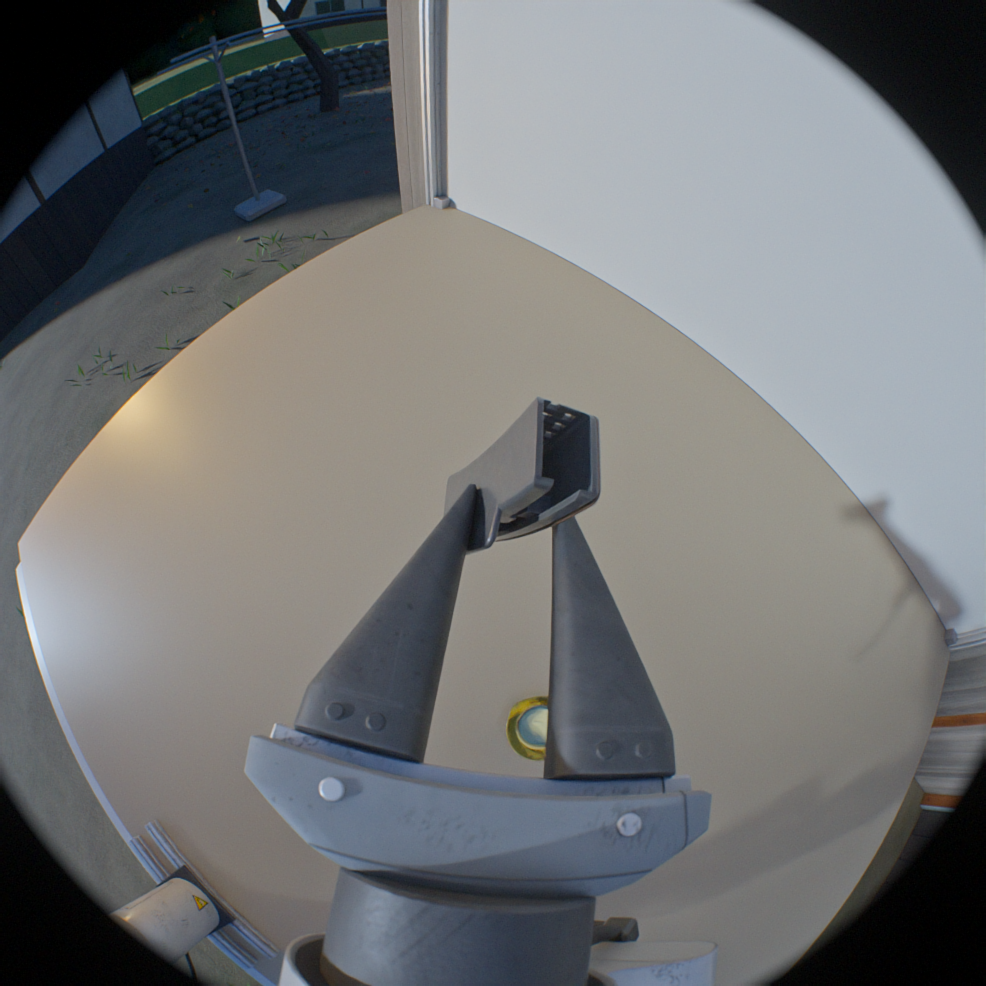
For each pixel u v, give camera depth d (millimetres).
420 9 313
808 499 517
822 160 233
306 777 65
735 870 291
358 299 632
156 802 292
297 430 521
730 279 487
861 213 243
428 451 515
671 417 558
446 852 56
